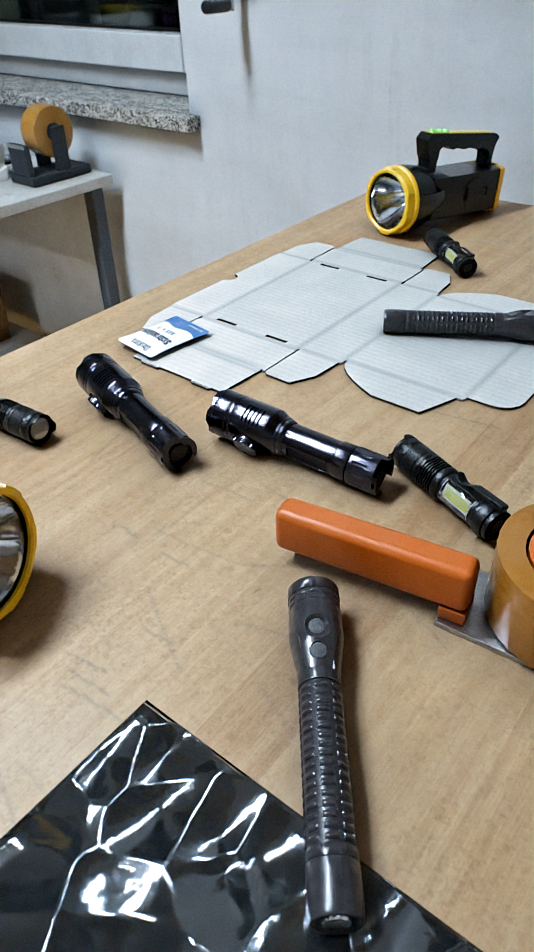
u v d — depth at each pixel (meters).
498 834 0.331
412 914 0.305
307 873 0.303
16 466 0.576
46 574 0.476
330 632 0.393
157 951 0.296
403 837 0.331
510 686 0.396
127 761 0.365
